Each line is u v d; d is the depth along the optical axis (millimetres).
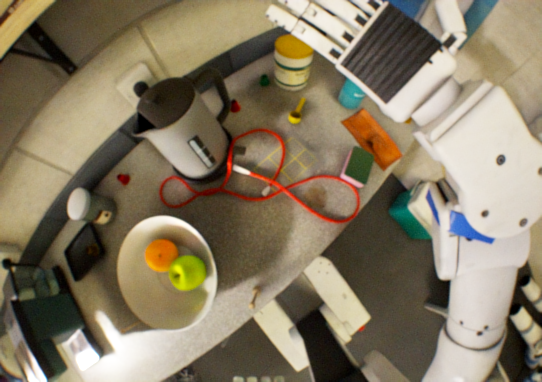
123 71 307
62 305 295
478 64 431
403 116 130
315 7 121
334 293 842
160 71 379
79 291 362
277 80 516
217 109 515
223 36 421
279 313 820
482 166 77
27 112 177
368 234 1284
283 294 988
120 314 354
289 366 1021
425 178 1139
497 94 57
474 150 78
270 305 832
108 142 404
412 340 1021
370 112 511
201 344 343
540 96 237
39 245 356
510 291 79
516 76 302
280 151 470
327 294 842
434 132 95
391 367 198
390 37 106
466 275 116
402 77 114
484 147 73
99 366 295
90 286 370
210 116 336
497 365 77
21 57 108
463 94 84
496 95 57
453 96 92
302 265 397
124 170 467
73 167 353
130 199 442
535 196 54
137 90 320
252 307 276
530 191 56
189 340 345
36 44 120
